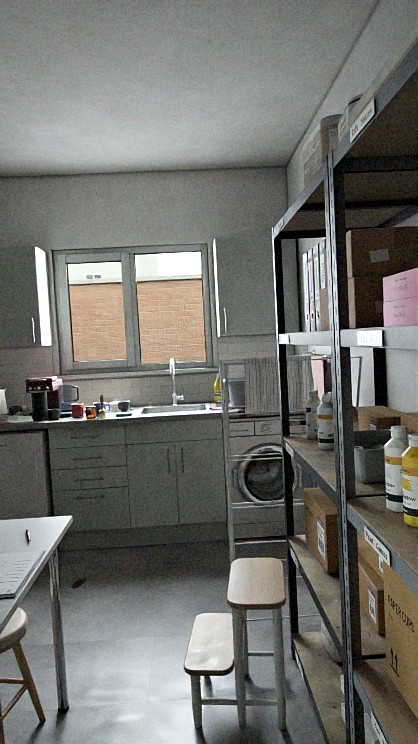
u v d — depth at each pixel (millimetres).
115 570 3342
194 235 4138
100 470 3625
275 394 2783
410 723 1183
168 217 4121
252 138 3527
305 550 2159
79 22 2162
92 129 3242
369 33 2251
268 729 1923
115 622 2718
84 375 4123
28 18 2118
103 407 3623
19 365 4128
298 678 2199
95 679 2263
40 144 3437
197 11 2131
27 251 3776
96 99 2848
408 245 1458
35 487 3572
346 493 1397
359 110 1184
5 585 1507
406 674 1237
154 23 2196
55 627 2048
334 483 1536
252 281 3855
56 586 2043
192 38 2320
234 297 3856
